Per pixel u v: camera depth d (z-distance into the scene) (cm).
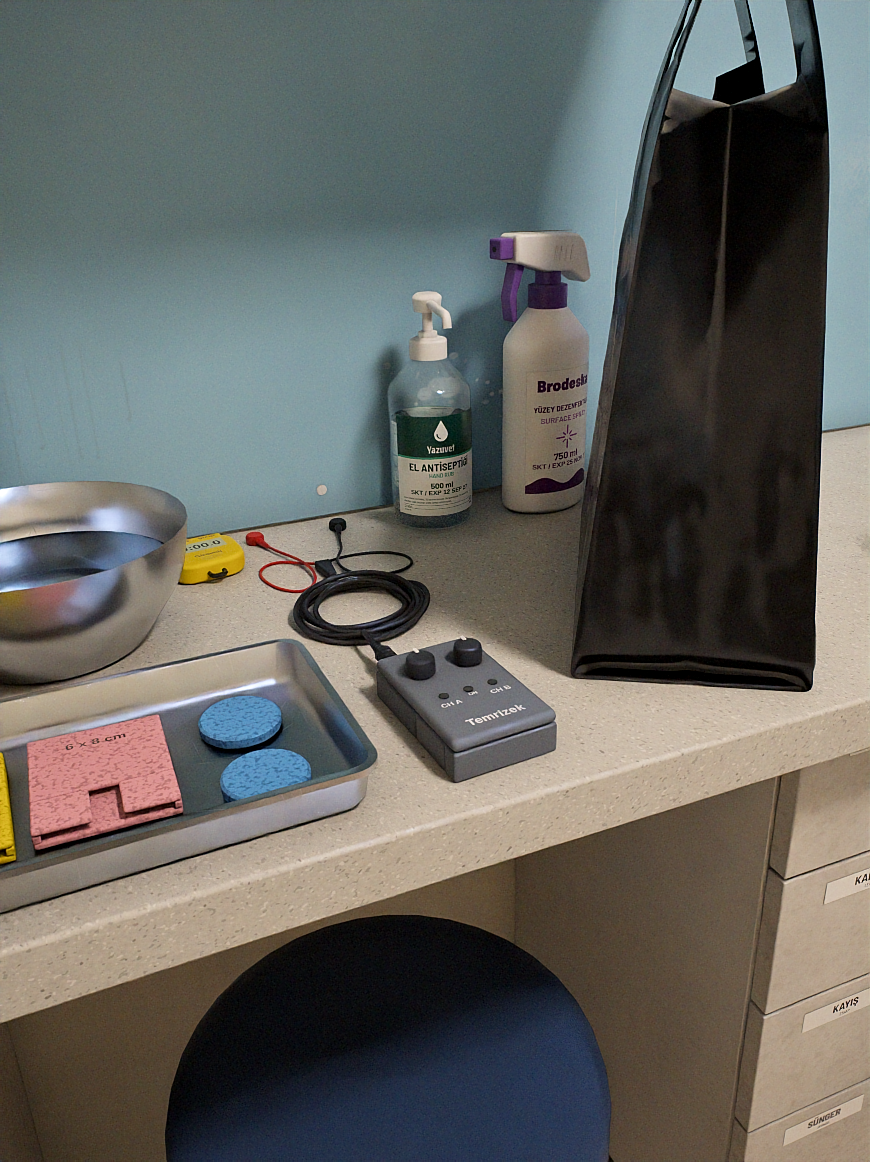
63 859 44.3
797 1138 84.9
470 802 51.6
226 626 70.8
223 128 74.9
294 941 87.9
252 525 87.9
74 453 79.6
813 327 52.2
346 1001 81.7
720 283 55.4
